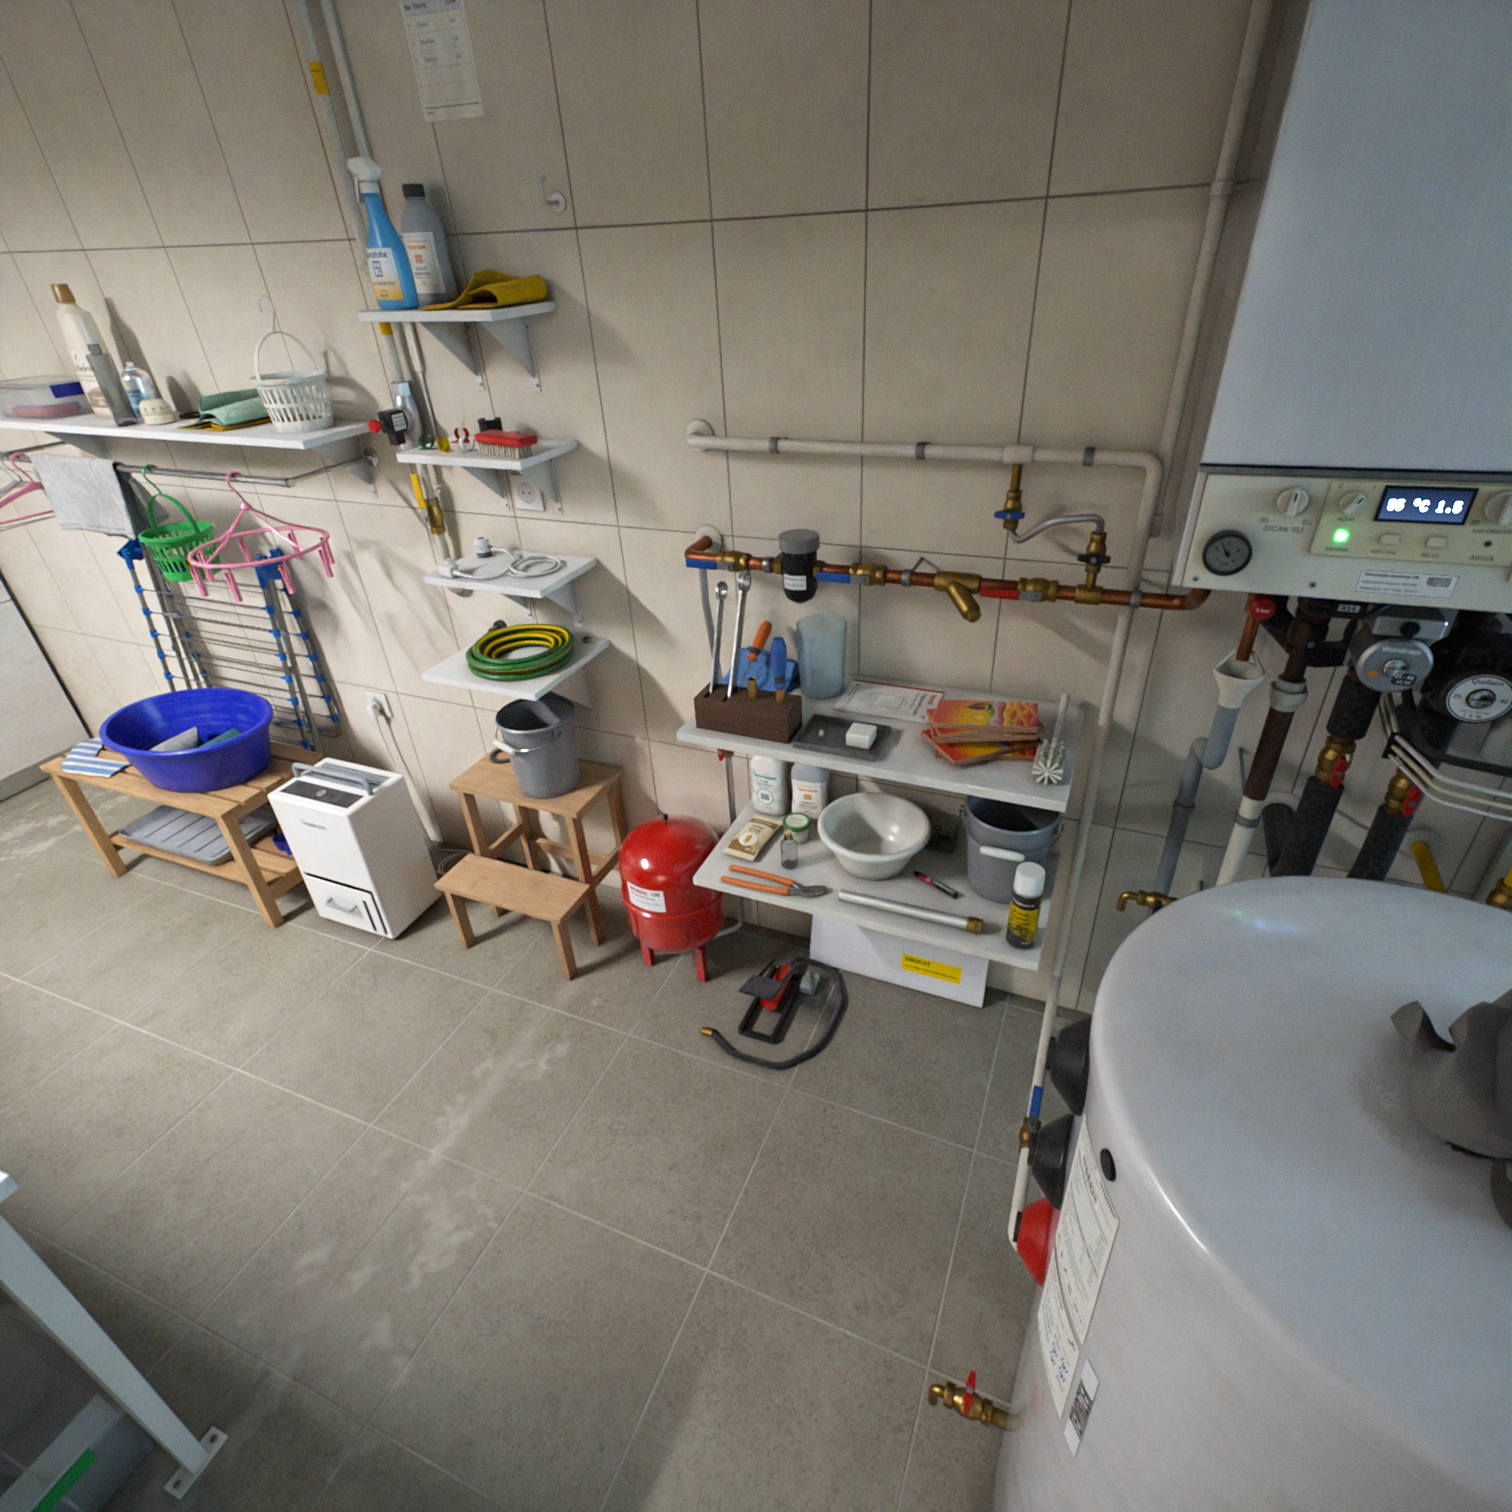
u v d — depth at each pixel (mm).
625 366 1818
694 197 1596
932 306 1529
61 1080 2209
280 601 2669
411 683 2621
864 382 1641
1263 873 1829
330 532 2427
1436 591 1052
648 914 2190
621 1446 1484
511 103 1644
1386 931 874
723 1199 1841
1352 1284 596
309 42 1700
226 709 2728
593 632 2228
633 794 2480
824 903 1892
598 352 1826
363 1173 1939
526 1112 2049
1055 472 1586
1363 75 854
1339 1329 575
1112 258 1393
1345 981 820
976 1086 2048
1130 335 1435
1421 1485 544
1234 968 840
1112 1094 736
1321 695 1602
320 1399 1572
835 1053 2148
